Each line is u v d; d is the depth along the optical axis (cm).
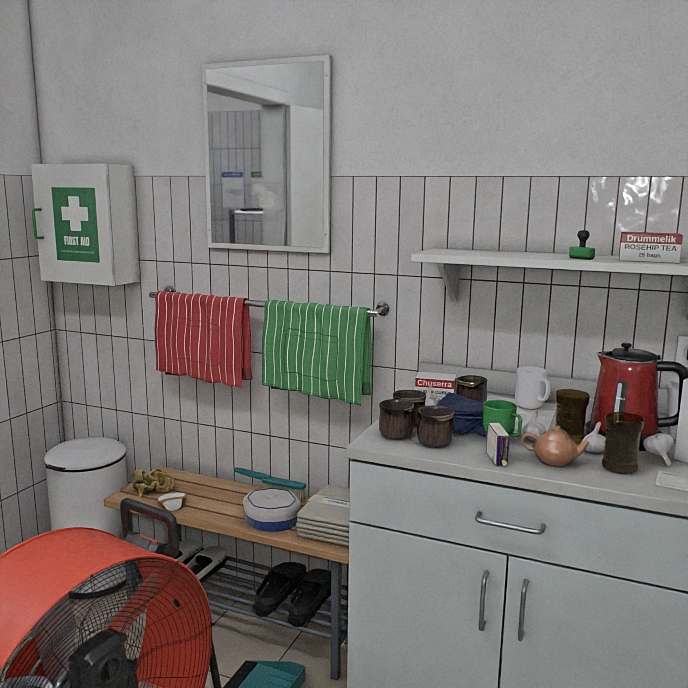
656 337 186.9
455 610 160.1
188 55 226.9
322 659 221.9
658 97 175.6
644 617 142.7
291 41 211.7
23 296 258.9
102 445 254.4
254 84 216.8
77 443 255.5
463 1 189.6
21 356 260.8
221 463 255.0
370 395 224.9
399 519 161.2
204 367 236.0
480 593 156.6
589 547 144.4
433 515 157.4
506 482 148.2
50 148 257.9
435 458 155.4
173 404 258.5
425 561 160.6
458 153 198.3
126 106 240.6
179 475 254.2
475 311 205.4
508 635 155.9
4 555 142.2
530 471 148.7
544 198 191.2
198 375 237.7
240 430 248.7
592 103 181.9
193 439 258.0
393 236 210.9
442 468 153.6
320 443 236.2
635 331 188.7
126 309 258.4
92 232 239.0
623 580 143.1
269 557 254.8
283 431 241.2
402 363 218.1
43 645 139.0
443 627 162.2
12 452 261.1
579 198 187.6
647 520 138.5
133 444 270.7
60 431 282.7
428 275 209.0
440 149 200.2
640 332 188.2
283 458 243.5
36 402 269.6
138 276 252.3
